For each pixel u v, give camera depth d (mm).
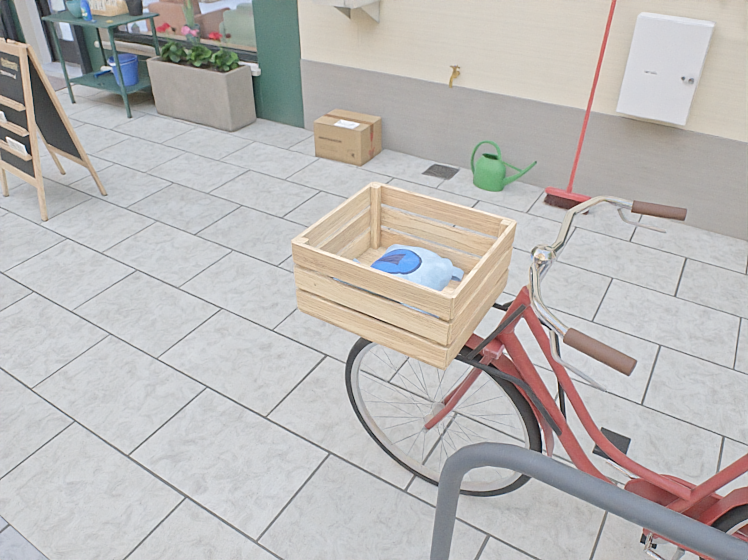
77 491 1919
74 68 6103
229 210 3495
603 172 3447
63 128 3395
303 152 4186
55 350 2489
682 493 1389
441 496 1240
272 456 2044
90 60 5570
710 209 3216
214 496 1911
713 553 909
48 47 6246
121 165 4046
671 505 1437
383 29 3761
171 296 2804
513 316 1354
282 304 2748
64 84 5620
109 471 1987
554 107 3408
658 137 3176
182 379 2350
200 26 5370
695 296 2780
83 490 1923
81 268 3003
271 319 2658
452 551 1752
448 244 1640
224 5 8821
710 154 3072
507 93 3538
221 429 2142
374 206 1684
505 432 2125
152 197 3641
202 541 1778
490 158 3700
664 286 2851
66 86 5548
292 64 4292
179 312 2703
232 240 3216
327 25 3970
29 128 3164
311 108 4397
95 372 2380
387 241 1759
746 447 2046
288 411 2212
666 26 2760
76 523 1822
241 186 3753
